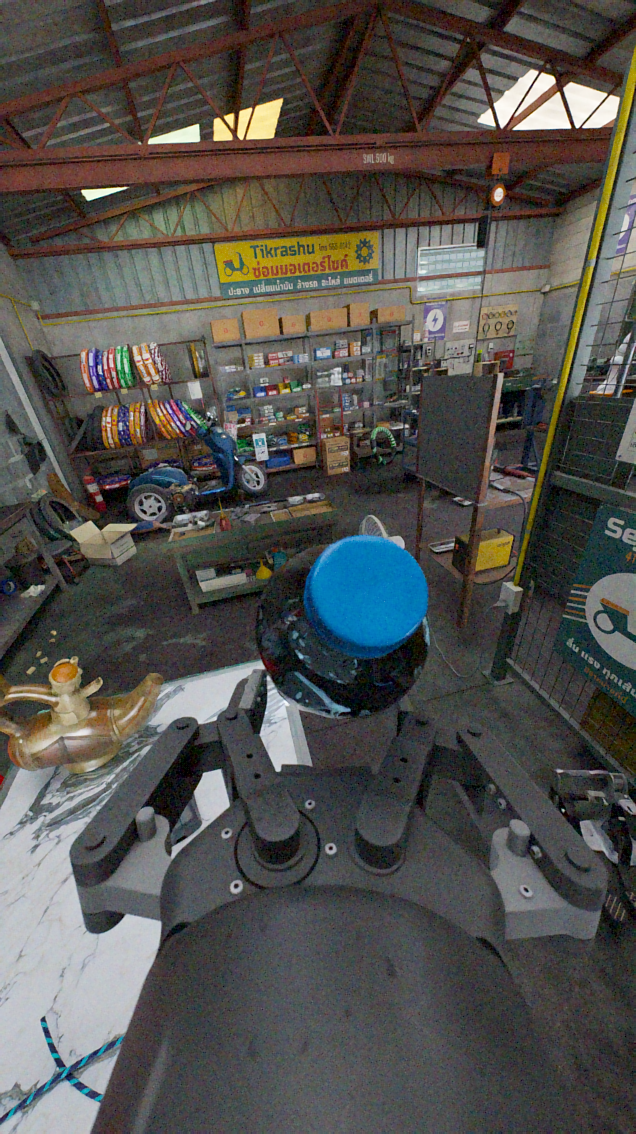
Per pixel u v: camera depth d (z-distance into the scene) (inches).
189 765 5.39
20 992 14.26
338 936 2.06
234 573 101.53
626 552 39.92
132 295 191.99
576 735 52.92
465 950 2.19
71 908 16.47
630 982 35.54
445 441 72.67
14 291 168.82
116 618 102.72
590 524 45.39
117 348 169.10
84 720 21.13
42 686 20.17
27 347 170.49
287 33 104.17
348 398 214.28
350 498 167.43
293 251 196.13
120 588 117.72
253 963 2.00
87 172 108.32
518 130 124.87
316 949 2.01
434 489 165.26
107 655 88.94
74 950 15.20
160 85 114.49
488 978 2.13
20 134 113.57
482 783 5.18
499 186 129.97
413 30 117.20
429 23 109.02
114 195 166.10
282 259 196.76
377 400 244.78
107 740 21.56
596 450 42.69
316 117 153.19
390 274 213.01
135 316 194.89
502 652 65.31
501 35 112.56
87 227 175.78
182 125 135.87
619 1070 31.32
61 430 188.41
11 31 84.82
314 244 196.66
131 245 179.65
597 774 44.16
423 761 4.42
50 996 14.08
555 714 56.22
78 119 117.00
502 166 128.05
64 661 20.25
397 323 190.66
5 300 159.28
